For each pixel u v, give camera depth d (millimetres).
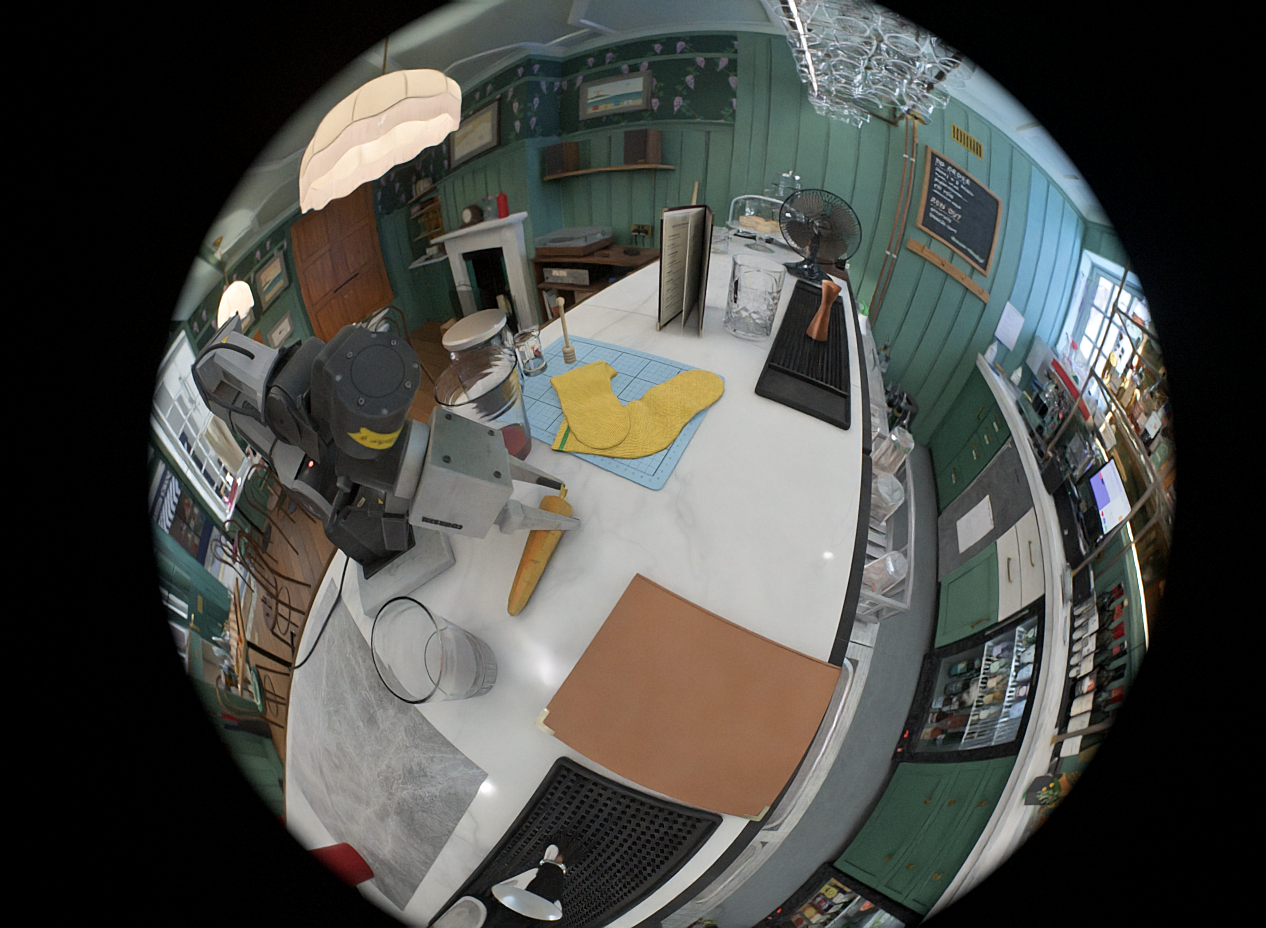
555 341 499
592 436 360
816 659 219
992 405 983
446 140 853
